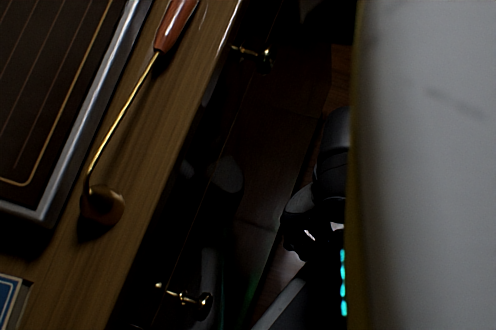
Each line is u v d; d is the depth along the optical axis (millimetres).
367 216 139
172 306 715
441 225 121
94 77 535
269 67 676
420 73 131
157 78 570
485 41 132
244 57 669
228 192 795
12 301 501
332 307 1054
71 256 528
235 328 1117
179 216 643
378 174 132
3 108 535
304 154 1254
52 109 529
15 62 547
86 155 555
